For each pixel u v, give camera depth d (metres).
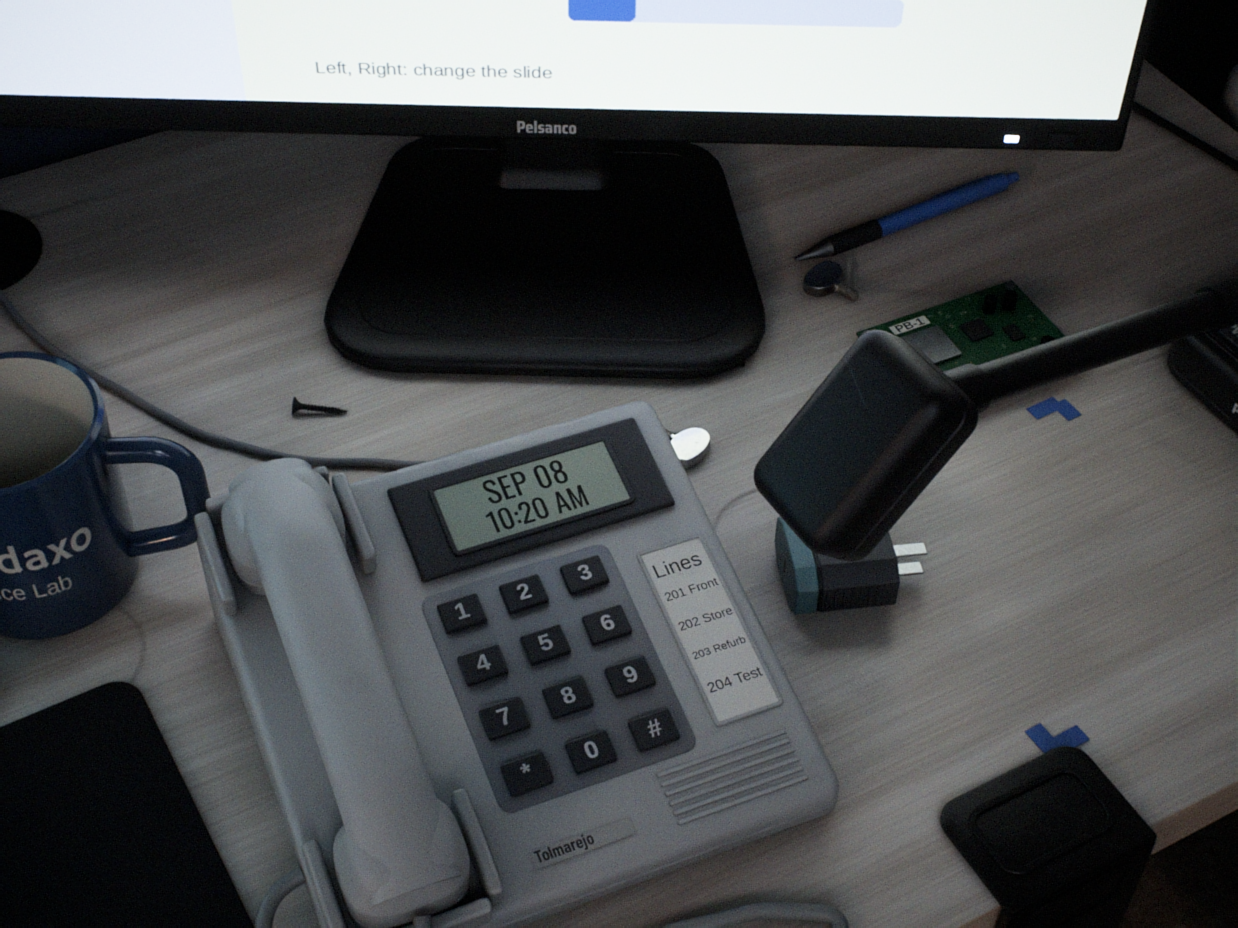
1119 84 0.831
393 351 0.868
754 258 0.932
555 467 0.756
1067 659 0.760
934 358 0.866
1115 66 0.825
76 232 0.941
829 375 0.650
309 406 0.850
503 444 0.764
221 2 0.813
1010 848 0.694
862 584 0.758
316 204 0.958
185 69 0.838
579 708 0.699
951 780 0.719
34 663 0.754
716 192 0.952
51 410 0.762
